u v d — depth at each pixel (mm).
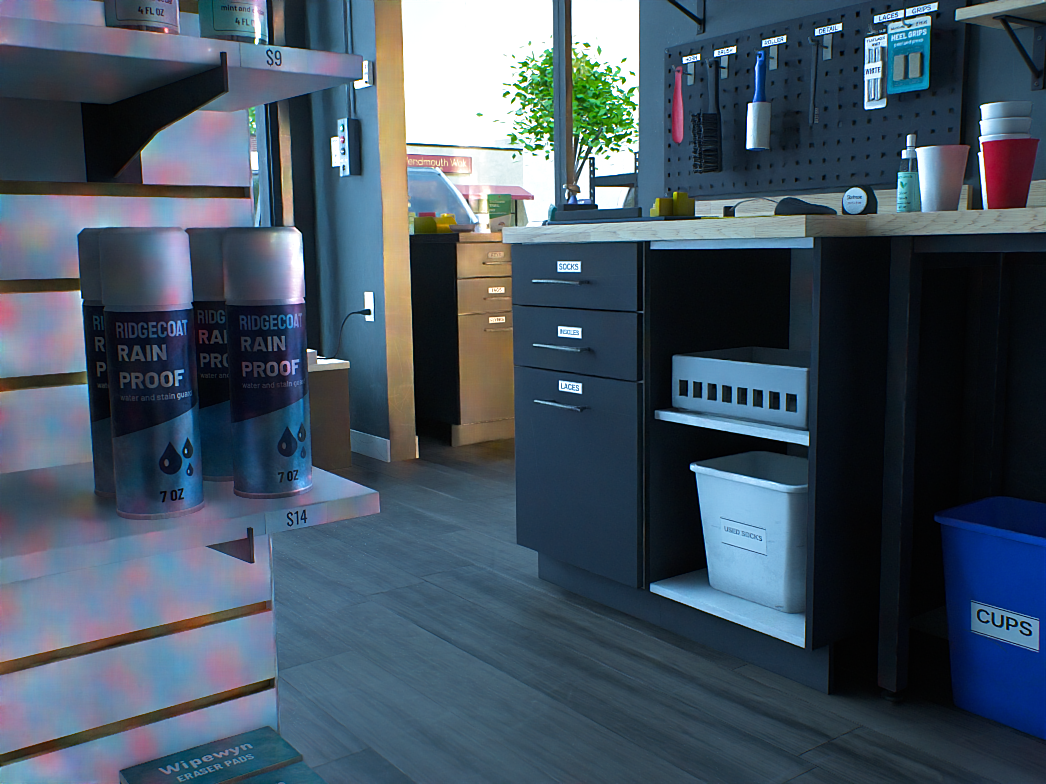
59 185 843
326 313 4509
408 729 1867
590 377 2341
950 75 2110
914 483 2085
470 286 4359
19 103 808
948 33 2105
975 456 2086
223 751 853
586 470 2385
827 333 1870
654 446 2244
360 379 4316
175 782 806
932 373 2083
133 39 620
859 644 2226
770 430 1981
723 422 2075
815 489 1896
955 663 1910
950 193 1803
